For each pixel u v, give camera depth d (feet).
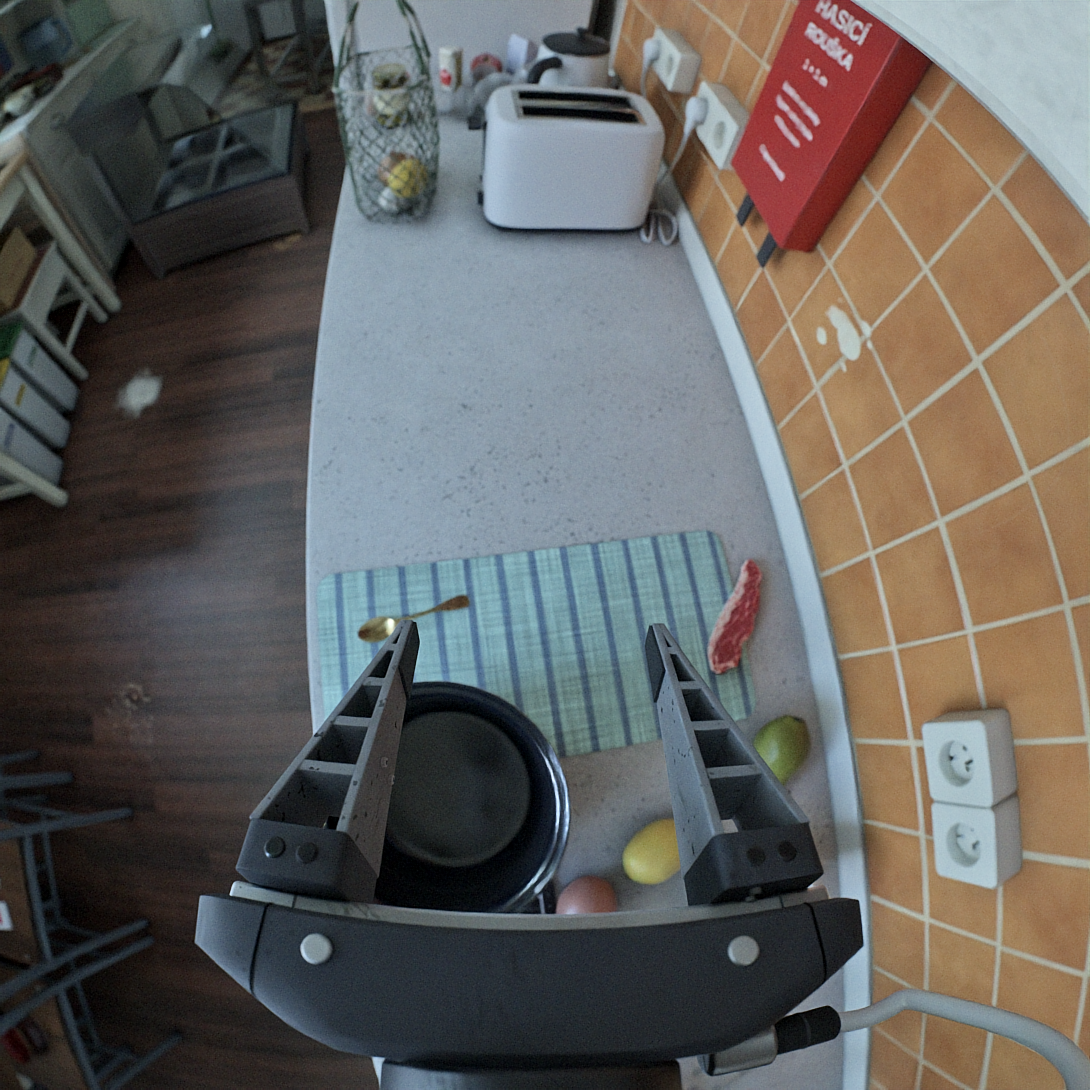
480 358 2.101
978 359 1.015
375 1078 3.063
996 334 0.939
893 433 1.383
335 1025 0.188
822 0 0.915
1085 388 0.724
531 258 2.323
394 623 1.701
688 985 0.217
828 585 1.801
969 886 1.030
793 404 1.896
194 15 5.014
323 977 0.209
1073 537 0.806
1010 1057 0.650
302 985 0.203
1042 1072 0.524
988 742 0.960
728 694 1.774
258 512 4.625
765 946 0.232
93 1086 1.600
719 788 0.361
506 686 1.705
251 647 4.234
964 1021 0.170
